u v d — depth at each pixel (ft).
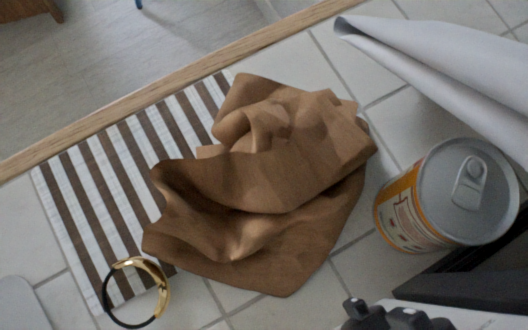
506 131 0.823
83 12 4.723
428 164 0.913
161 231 1.054
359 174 1.155
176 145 1.261
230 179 1.079
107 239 1.188
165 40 4.645
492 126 0.846
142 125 1.274
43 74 4.519
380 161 1.270
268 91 1.260
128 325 1.120
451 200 0.891
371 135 1.290
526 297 0.538
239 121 1.080
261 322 1.149
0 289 1.094
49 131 4.356
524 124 0.803
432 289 0.875
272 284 1.104
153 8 4.747
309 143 1.031
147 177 1.235
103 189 1.223
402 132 1.294
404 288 1.039
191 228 1.003
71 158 1.244
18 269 1.166
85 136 1.269
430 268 1.087
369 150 1.102
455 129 1.301
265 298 1.165
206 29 4.688
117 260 1.174
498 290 0.631
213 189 1.078
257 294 1.167
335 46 1.363
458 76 0.862
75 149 1.251
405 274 1.188
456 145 0.927
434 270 1.037
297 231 1.118
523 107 0.744
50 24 4.679
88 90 4.479
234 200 1.084
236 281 1.110
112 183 1.228
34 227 1.198
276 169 0.979
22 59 4.562
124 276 1.164
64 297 1.151
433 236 0.912
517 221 1.050
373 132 1.293
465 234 0.876
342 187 1.129
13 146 4.307
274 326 1.147
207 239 1.029
